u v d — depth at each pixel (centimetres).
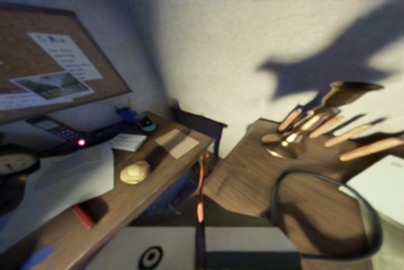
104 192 26.3
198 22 29.0
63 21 31.1
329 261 11.9
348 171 20.4
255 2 20.8
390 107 20.4
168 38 38.2
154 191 25.6
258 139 29.5
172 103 74.8
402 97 18.9
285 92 29.0
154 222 5.4
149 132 46.4
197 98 53.8
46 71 33.3
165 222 5.4
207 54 34.0
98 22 36.6
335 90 13.7
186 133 43.8
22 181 28.3
